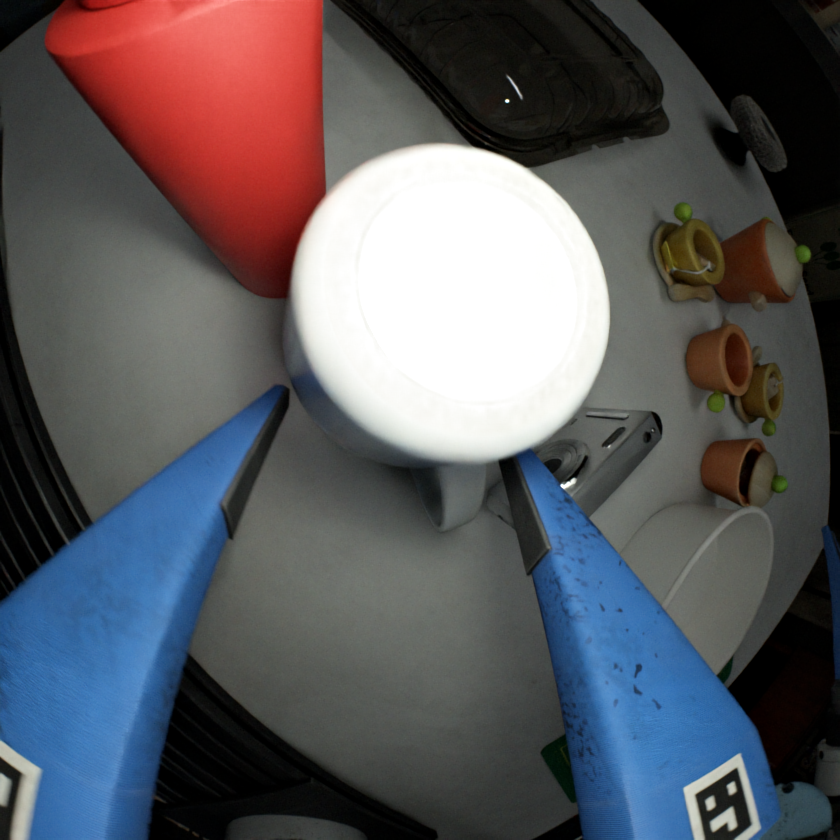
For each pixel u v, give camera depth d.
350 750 0.199
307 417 0.180
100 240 0.144
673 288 0.210
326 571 0.187
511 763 0.234
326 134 0.169
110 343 0.152
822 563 0.903
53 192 0.129
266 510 0.179
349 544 0.189
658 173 0.223
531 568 0.076
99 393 0.153
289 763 0.175
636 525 0.233
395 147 0.179
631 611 0.059
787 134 0.353
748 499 0.208
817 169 0.337
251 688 0.181
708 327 0.241
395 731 0.205
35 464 0.124
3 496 0.126
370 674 0.197
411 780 0.213
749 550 0.220
